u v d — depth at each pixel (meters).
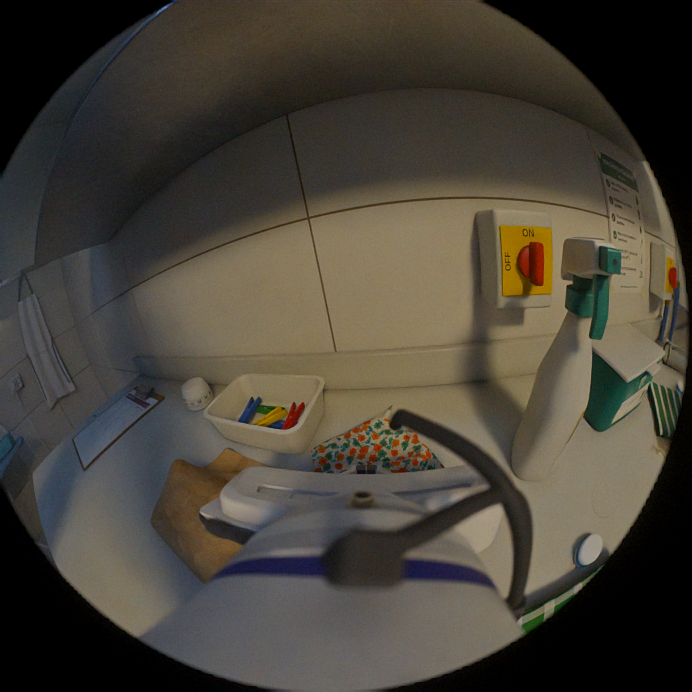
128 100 0.079
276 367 0.438
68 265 0.675
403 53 0.112
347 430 0.321
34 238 0.445
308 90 0.198
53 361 0.678
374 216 0.307
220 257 0.398
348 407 0.369
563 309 0.259
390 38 0.087
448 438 0.055
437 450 0.247
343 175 0.291
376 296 0.355
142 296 0.512
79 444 0.286
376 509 0.064
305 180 0.307
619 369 0.101
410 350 0.359
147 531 0.152
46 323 0.645
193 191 0.354
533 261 0.186
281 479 0.148
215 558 0.120
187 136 0.223
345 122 0.252
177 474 0.205
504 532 0.113
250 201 0.341
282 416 0.351
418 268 0.320
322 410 0.352
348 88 0.201
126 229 0.439
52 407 0.614
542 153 0.169
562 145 0.138
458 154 0.230
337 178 0.295
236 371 0.475
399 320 0.360
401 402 0.351
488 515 0.078
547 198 0.202
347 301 0.370
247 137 0.290
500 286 0.231
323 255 0.350
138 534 0.142
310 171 0.299
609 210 0.134
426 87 0.184
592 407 0.152
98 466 0.243
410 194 0.279
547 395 0.133
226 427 0.306
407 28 0.064
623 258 0.149
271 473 0.158
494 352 0.314
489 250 0.239
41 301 0.595
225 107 0.190
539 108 0.121
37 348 0.555
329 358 0.398
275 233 0.354
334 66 0.147
